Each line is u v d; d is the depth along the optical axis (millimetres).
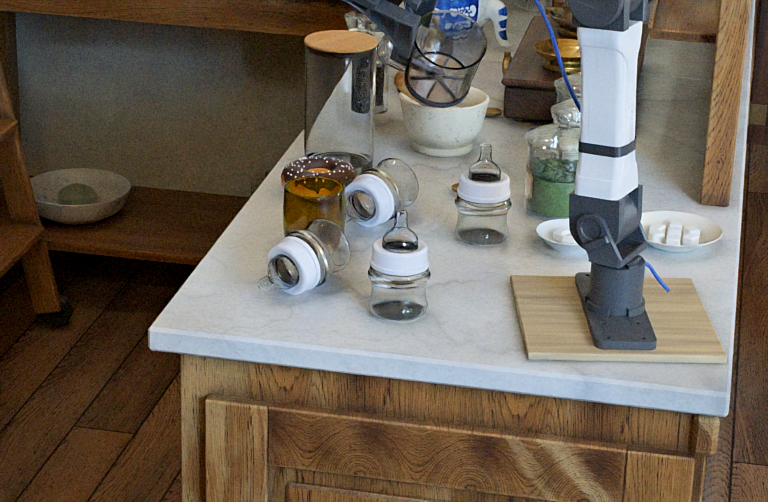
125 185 4499
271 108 4562
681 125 2866
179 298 2201
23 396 3985
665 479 2051
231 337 2107
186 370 2146
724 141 2502
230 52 4531
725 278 2305
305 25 3969
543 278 2263
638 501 2068
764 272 4746
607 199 2091
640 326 2115
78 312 4397
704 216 2503
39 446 3780
